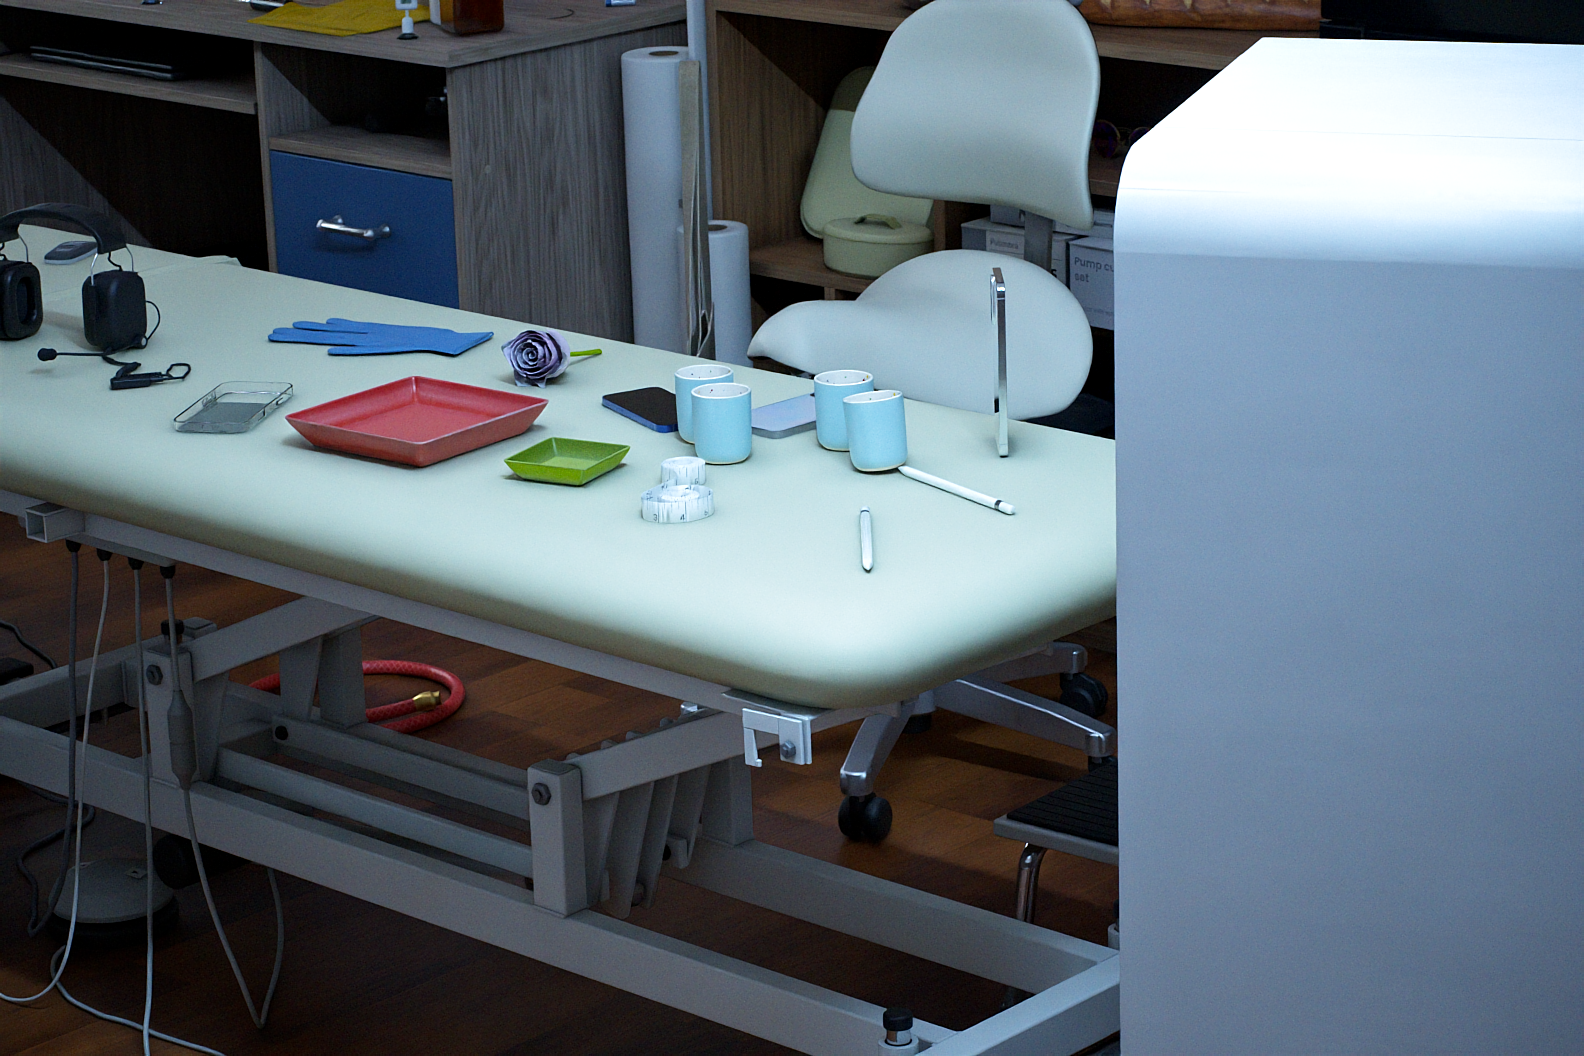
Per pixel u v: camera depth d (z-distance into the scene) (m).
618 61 5.475
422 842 3.995
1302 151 2.703
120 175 6.212
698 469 3.575
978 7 4.673
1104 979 3.584
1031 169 4.610
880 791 4.703
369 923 4.360
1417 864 2.763
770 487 3.568
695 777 3.879
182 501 3.716
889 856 4.503
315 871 4.009
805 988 3.585
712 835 3.940
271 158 5.553
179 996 4.183
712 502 3.491
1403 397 2.672
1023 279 4.633
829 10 5.198
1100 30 4.982
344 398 3.796
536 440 3.745
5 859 4.580
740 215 5.444
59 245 4.566
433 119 5.637
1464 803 2.740
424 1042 4.051
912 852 4.512
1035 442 3.684
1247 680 2.764
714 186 5.415
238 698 4.414
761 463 3.645
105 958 4.289
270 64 5.529
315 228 5.524
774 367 5.548
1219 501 2.733
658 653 3.323
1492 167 2.651
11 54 6.002
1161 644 2.776
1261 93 2.906
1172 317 2.706
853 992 4.138
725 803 3.917
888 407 3.577
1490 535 2.680
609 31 5.435
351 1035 4.073
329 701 4.305
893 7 5.199
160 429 3.825
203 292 4.374
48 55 5.911
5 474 3.899
